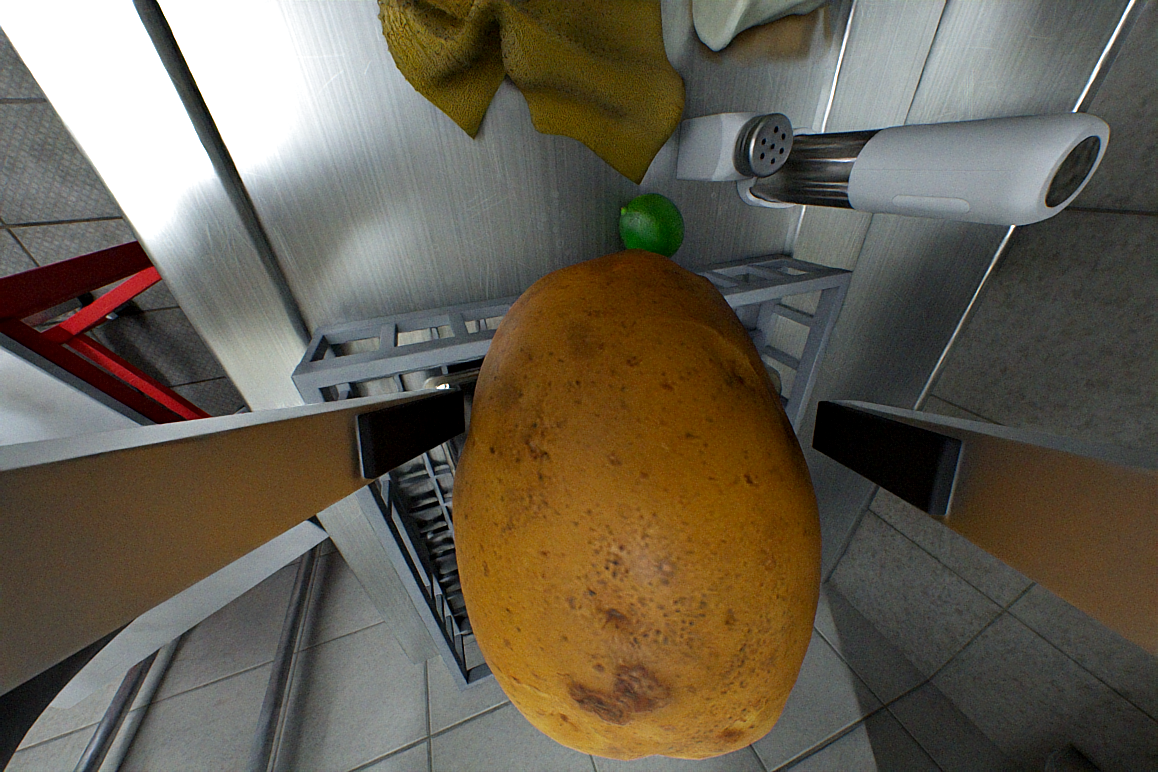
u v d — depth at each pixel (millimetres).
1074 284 340
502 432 62
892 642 596
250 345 309
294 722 554
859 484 568
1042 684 432
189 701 583
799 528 58
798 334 525
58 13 202
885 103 393
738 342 60
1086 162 210
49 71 210
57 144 771
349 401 61
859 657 584
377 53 259
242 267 282
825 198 324
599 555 54
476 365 400
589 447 55
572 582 56
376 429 57
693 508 52
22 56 205
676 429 53
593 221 366
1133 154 297
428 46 238
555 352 60
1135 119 293
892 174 268
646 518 52
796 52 351
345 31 249
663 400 54
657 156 356
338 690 585
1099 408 344
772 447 57
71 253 855
